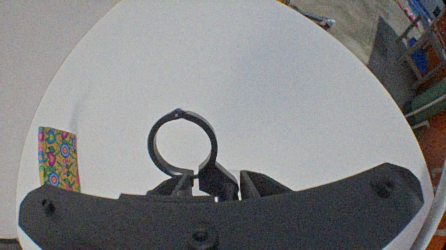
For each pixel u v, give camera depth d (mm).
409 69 1132
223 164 247
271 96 265
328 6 1372
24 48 169
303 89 264
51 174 179
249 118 259
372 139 233
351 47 1228
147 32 317
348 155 233
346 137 240
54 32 246
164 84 283
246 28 299
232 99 268
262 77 273
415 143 212
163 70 289
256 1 319
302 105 258
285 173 237
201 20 312
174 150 256
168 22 319
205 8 321
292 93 263
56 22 231
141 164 255
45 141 181
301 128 250
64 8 224
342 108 251
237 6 317
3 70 116
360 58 1196
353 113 248
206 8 321
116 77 297
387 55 1193
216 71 281
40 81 289
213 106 267
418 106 760
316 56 277
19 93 218
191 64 287
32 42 189
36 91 289
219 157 250
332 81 264
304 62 275
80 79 310
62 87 314
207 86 276
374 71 1157
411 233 144
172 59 293
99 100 289
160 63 293
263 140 250
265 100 264
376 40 1245
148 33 316
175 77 284
